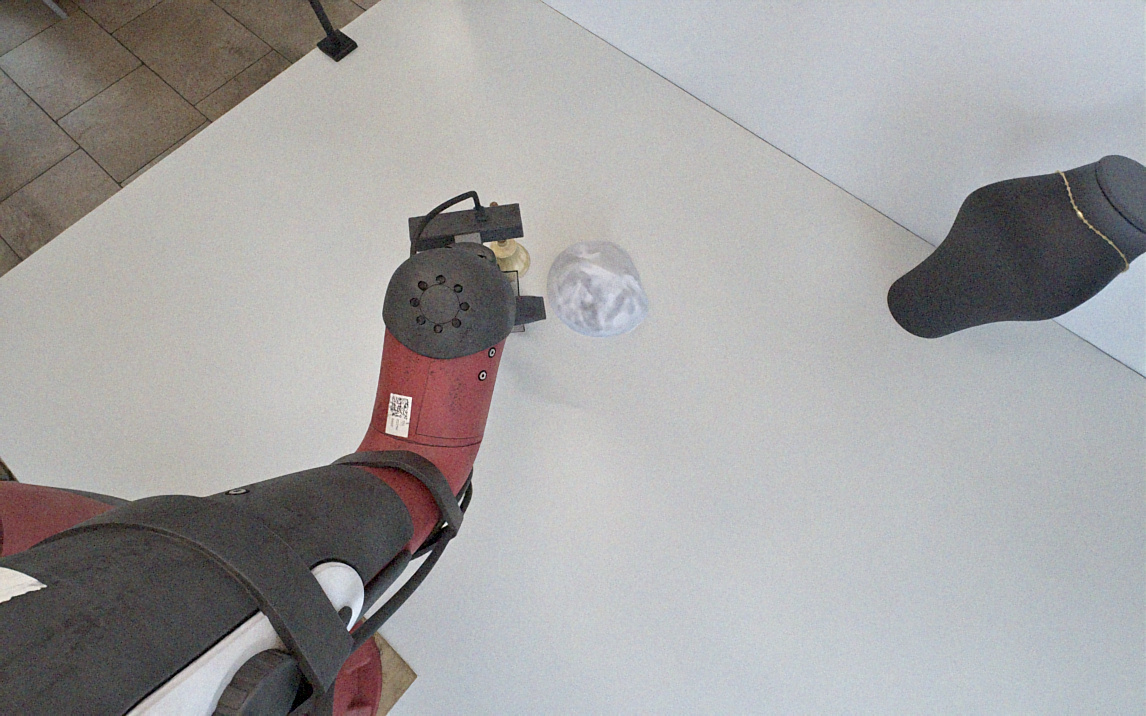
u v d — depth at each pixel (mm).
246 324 712
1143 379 685
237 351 698
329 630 152
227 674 121
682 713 556
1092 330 686
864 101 659
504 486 637
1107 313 654
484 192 787
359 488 215
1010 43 510
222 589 129
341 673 530
